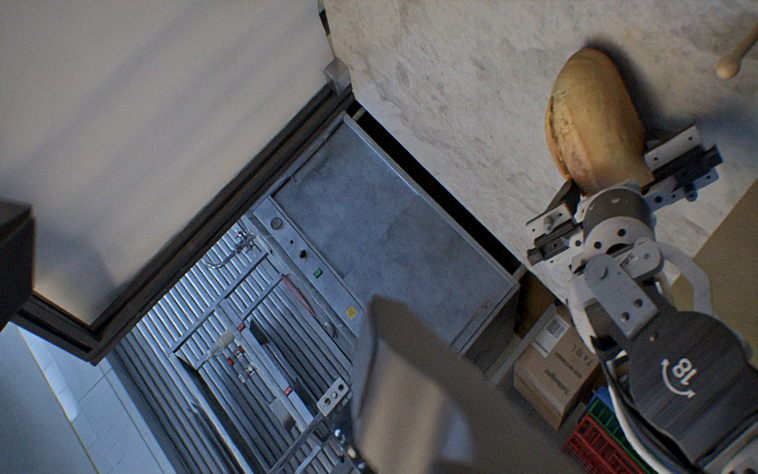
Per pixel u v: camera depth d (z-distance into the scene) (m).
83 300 1.043
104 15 0.786
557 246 0.554
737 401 0.325
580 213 0.523
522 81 0.706
